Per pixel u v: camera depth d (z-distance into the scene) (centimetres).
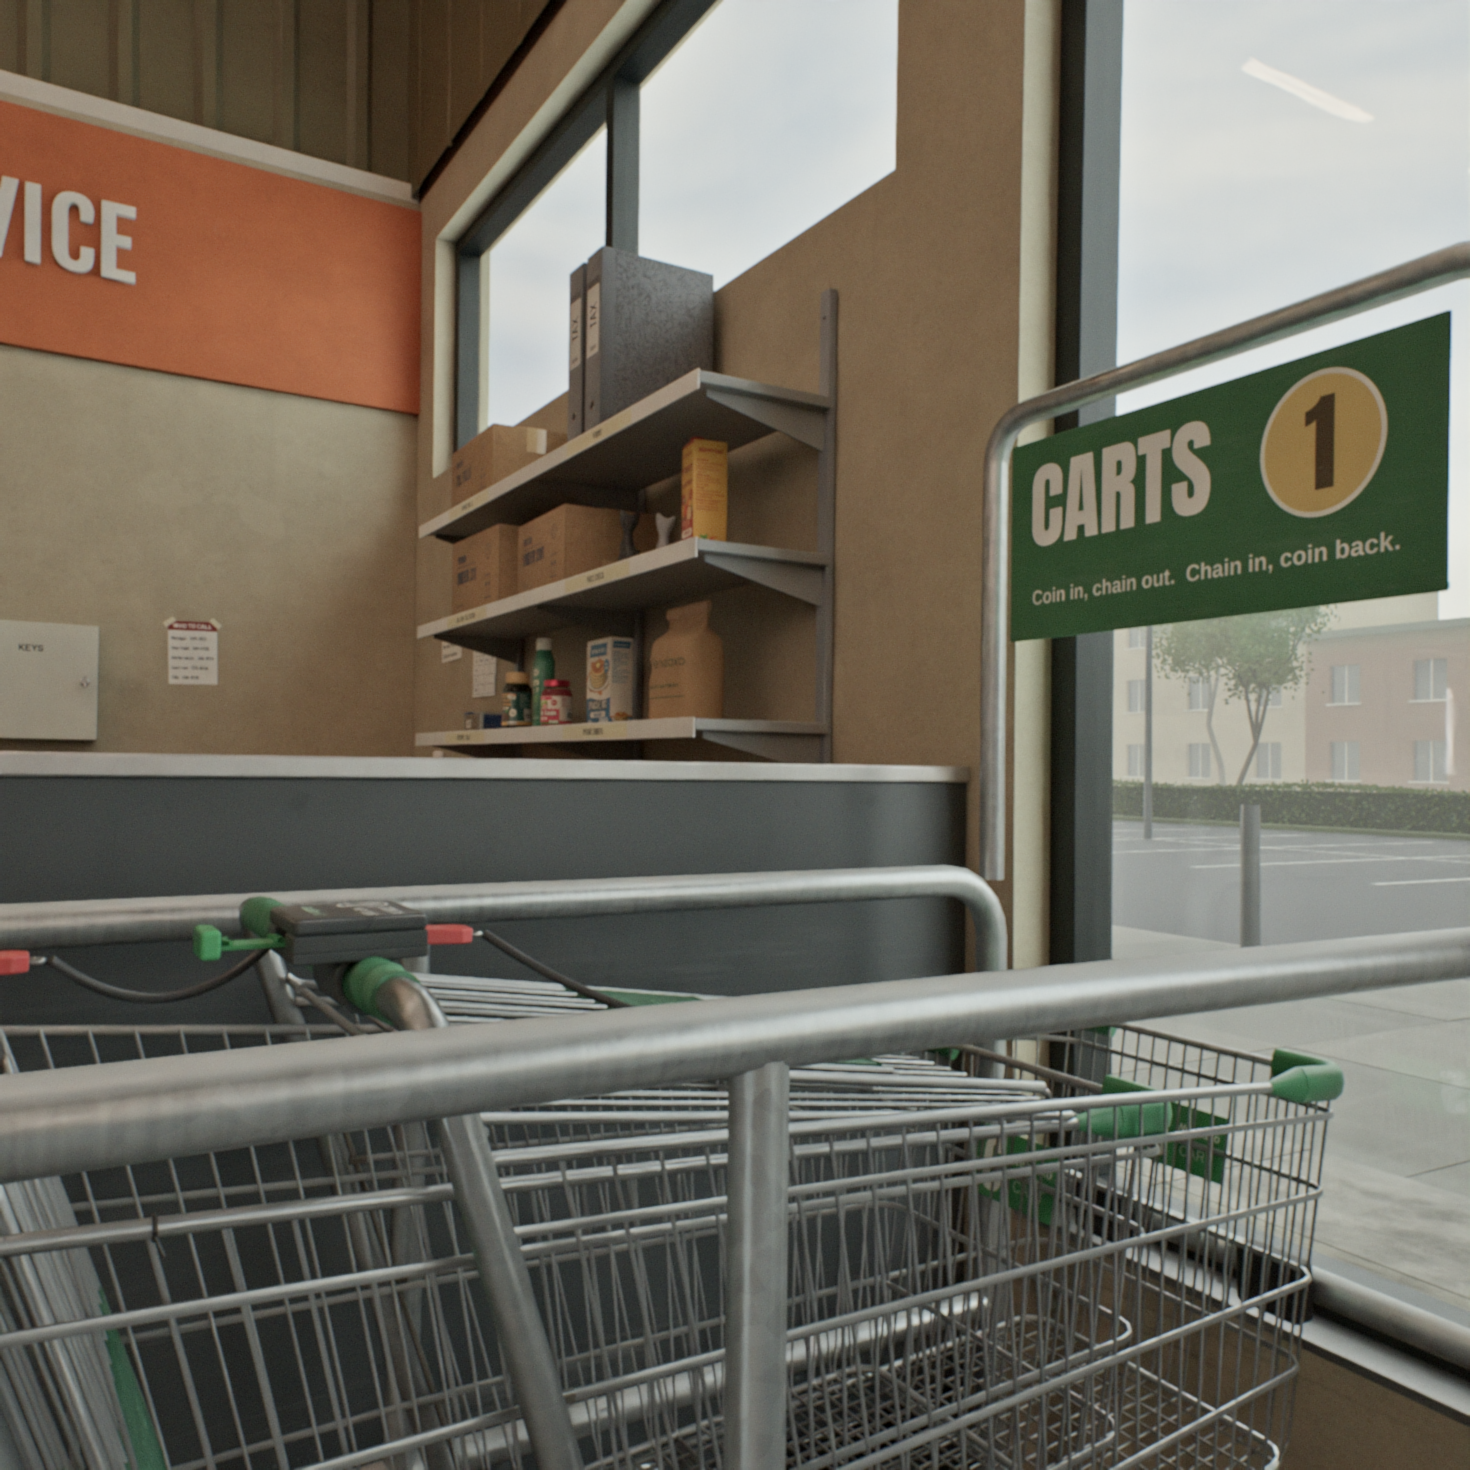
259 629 416.1
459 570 314.7
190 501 405.7
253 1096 51.7
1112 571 145.6
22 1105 47.8
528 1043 58.5
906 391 199.7
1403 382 116.1
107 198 392.2
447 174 418.7
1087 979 78.1
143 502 398.5
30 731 374.0
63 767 122.1
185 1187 128.2
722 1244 77.3
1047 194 180.5
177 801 128.1
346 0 440.5
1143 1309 133.7
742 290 246.1
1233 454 131.7
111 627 393.3
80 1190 123.3
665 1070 62.0
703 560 210.0
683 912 159.0
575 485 274.1
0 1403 57.3
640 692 280.4
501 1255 65.3
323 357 425.4
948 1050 131.7
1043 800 179.0
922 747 194.1
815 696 216.9
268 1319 132.3
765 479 236.9
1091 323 177.9
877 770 174.8
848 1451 86.1
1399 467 116.1
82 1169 49.4
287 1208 62.7
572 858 151.0
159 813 127.2
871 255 208.9
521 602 268.0
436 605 421.2
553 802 149.7
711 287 249.7
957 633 187.5
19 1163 47.6
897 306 202.4
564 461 249.3
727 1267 66.6
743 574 207.6
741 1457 65.1
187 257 403.7
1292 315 127.0
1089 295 177.8
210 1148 51.6
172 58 411.0
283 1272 133.1
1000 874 164.2
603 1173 73.3
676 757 266.2
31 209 379.6
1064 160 180.4
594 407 238.5
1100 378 149.0
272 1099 52.1
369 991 68.1
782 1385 66.0
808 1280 81.7
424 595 433.8
